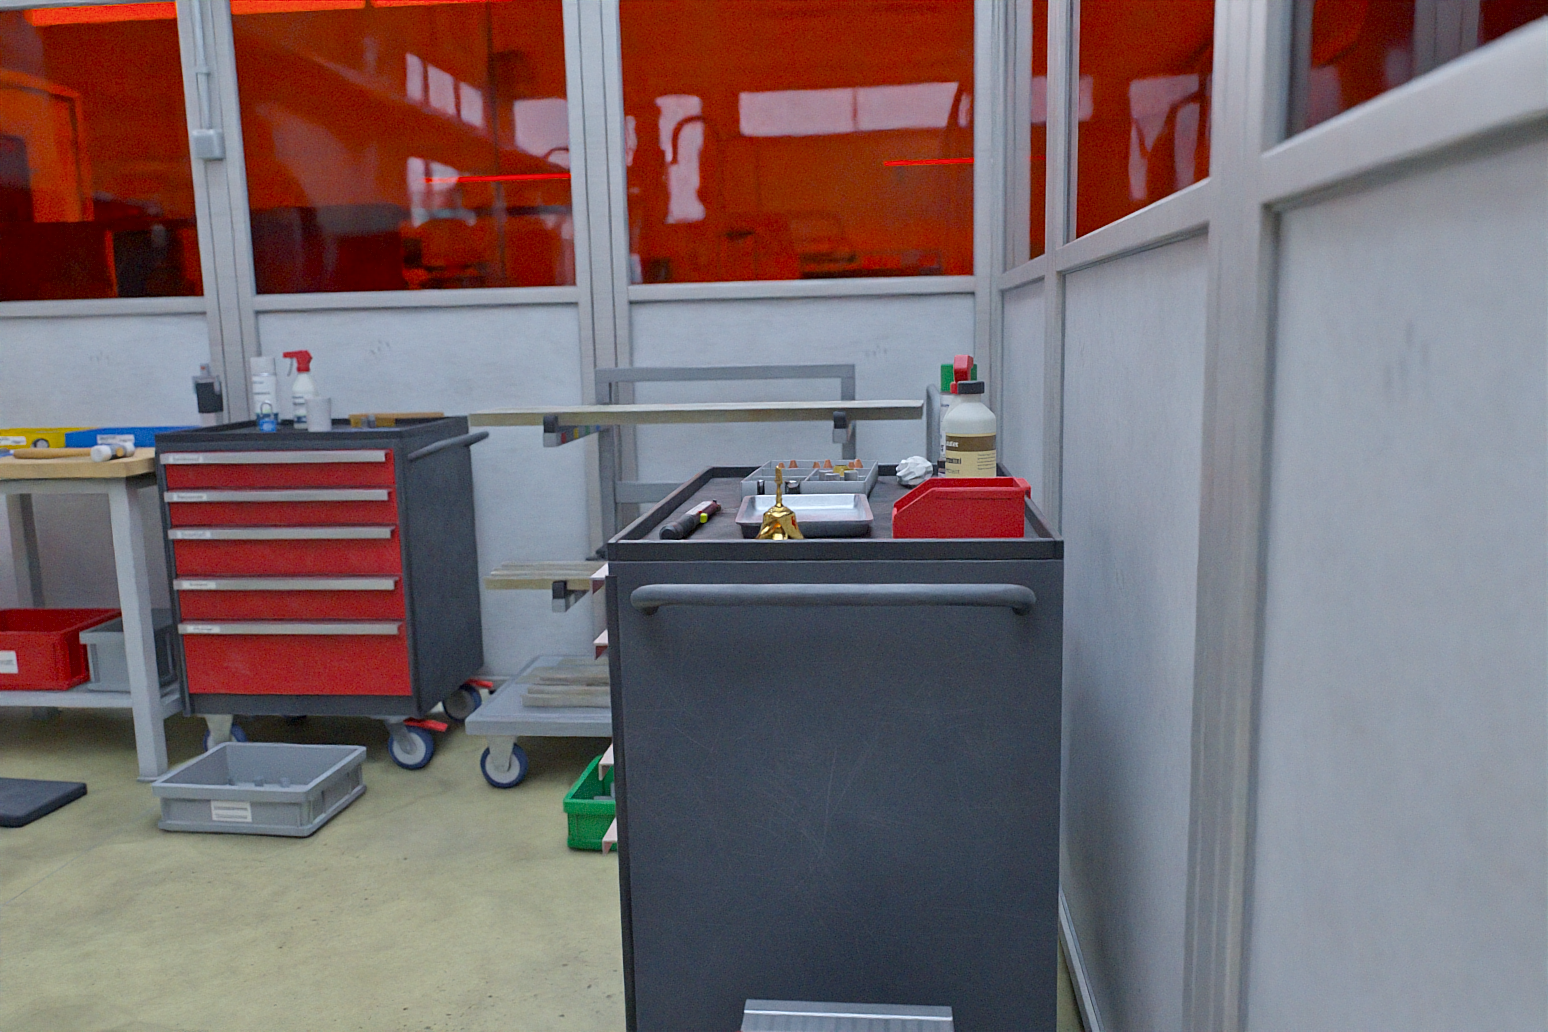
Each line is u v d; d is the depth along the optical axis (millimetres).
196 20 3430
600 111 3388
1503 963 607
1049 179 2195
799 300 3436
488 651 3704
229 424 3405
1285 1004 949
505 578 2954
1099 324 1780
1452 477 659
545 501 3608
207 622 3134
